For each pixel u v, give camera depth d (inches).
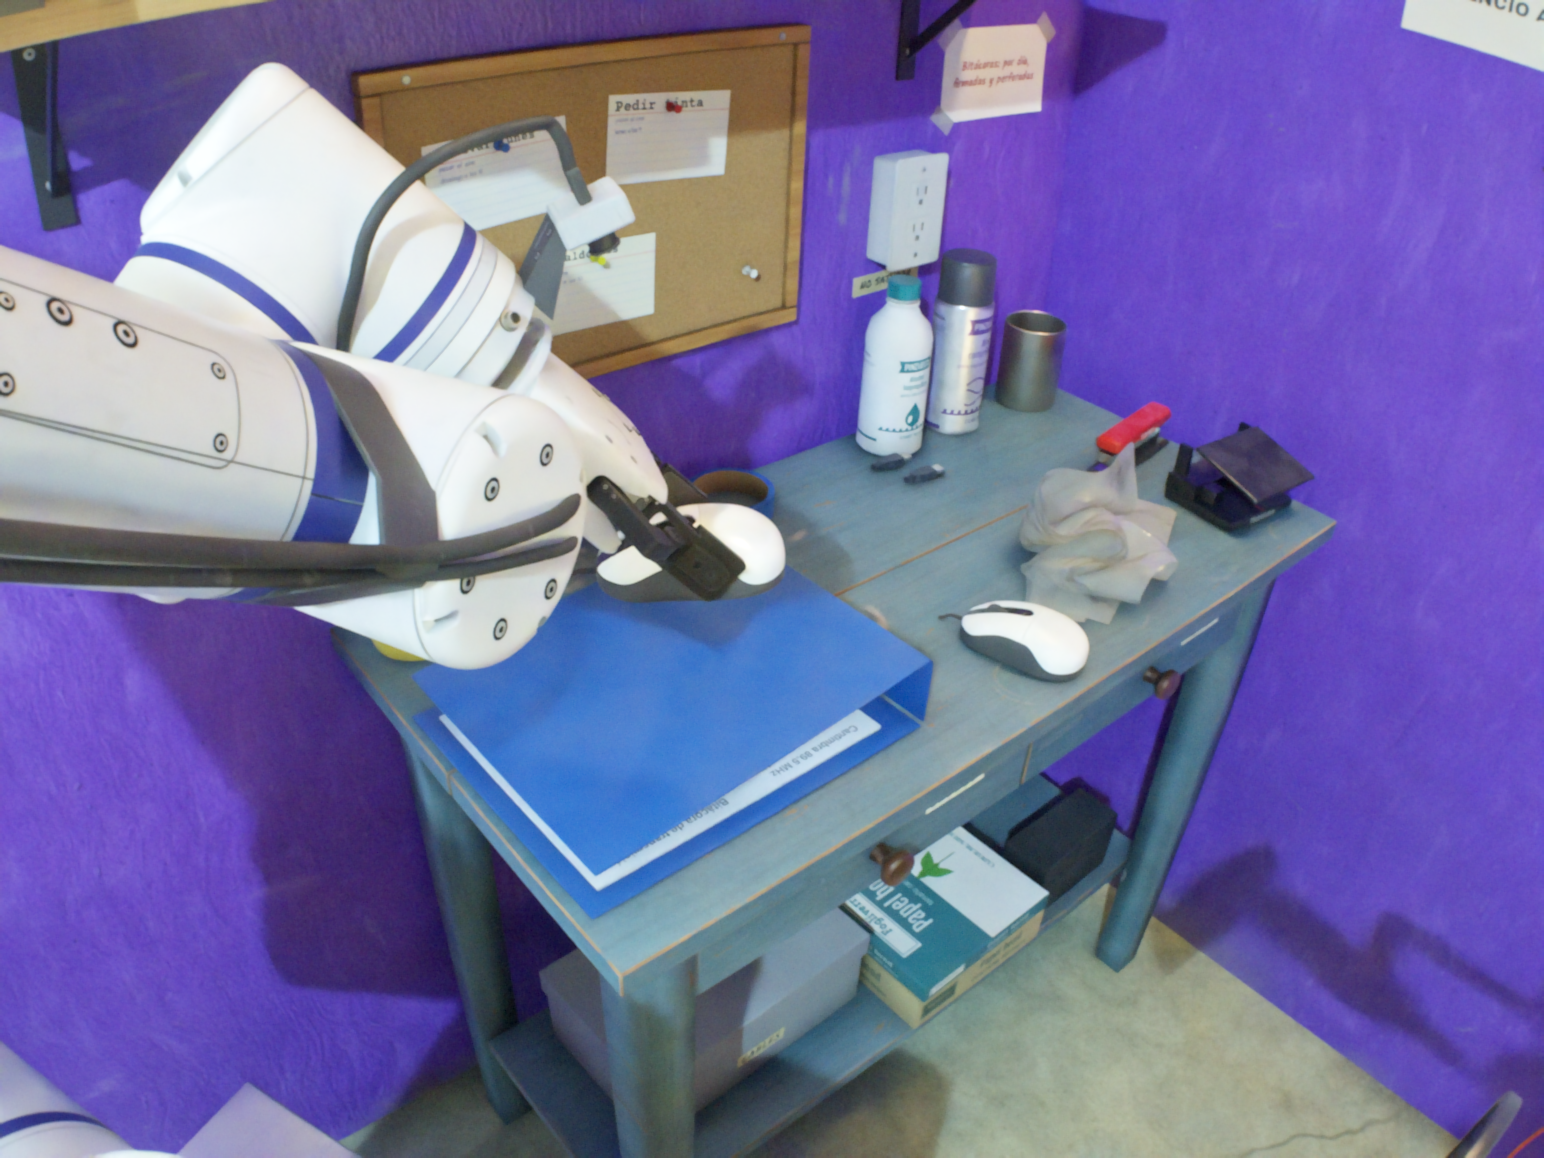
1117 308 54.30
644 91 36.87
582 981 47.10
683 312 42.43
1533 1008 47.44
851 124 43.97
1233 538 45.18
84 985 38.90
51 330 9.72
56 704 33.73
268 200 18.07
